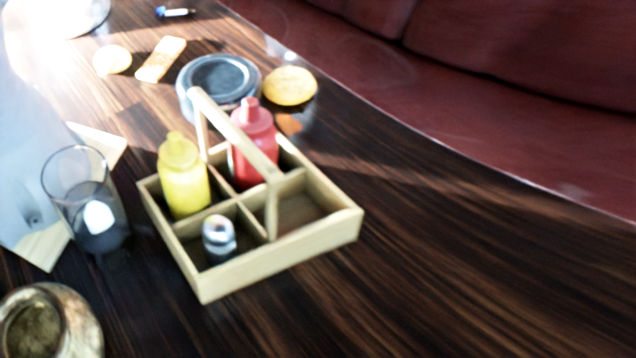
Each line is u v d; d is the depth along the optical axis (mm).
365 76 1072
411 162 621
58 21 1047
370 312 527
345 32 1182
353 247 573
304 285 562
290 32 1252
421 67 1044
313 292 554
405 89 1019
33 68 1055
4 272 718
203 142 618
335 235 556
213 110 528
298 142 693
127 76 923
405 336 510
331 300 543
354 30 1176
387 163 628
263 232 563
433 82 1012
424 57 1061
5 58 561
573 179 854
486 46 944
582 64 876
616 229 547
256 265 554
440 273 537
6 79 567
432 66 1039
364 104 698
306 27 1242
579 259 534
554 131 904
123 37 1014
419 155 624
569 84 895
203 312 580
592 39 859
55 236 714
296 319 541
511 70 936
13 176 680
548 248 541
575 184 849
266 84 759
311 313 541
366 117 683
